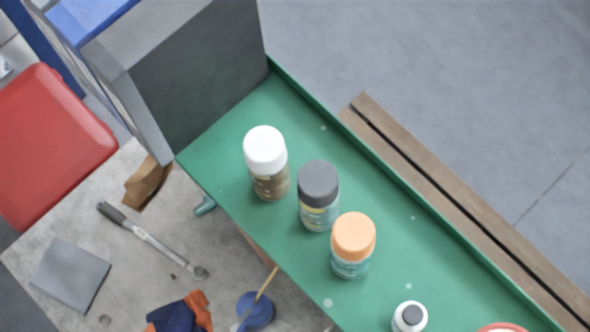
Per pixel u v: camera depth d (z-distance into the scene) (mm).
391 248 1342
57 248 2008
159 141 1310
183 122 1324
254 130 1203
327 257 1342
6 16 2475
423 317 1195
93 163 2336
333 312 1313
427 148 2910
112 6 1098
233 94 1388
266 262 1969
